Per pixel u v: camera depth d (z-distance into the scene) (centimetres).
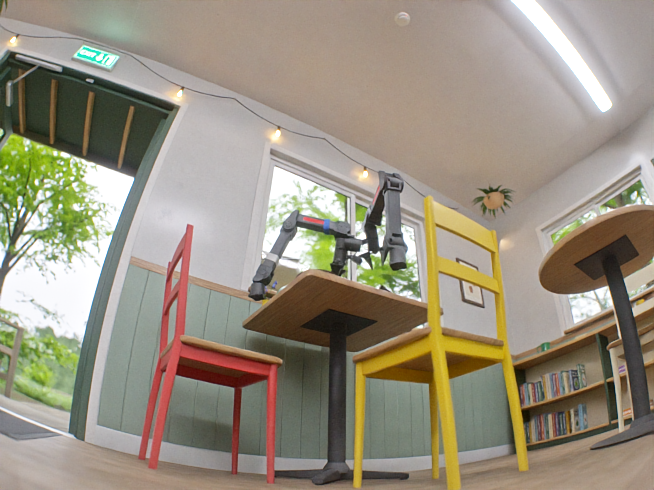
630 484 26.0
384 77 252.8
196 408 153.3
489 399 266.9
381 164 324.2
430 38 221.9
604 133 271.5
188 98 235.0
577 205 299.1
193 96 238.4
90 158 288.7
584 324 257.3
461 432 234.7
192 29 213.7
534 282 323.1
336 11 208.2
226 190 220.1
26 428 70.5
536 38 207.9
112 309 150.9
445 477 116.1
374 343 197.0
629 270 130.3
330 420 145.4
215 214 208.3
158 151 205.8
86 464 54.1
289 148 267.9
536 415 256.0
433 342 96.1
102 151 291.1
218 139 234.1
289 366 191.0
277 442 166.5
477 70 240.1
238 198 222.5
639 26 170.2
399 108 276.7
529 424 259.1
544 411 263.4
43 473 30.2
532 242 338.2
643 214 96.0
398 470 193.7
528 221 349.4
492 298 332.0
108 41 209.6
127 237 170.6
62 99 234.3
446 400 85.4
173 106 225.8
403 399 221.5
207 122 235.2
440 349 93.9
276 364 127.0
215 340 175.0
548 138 288.1
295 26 217.9
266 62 242.2
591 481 38.1
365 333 183.2
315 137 284.4
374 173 311.8
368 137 303.7
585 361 247.1
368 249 176.4
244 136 248.4
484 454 236.6
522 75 237.7
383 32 220.8
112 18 193.7
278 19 212.8
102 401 129.1
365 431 196.1
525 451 90.5
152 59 230.5
